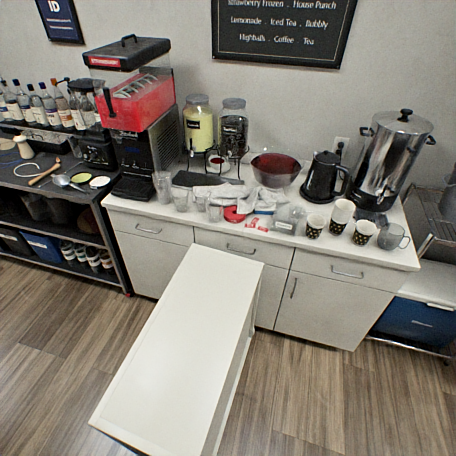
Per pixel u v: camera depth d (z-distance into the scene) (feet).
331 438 4.732
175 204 4.627
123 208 4.595
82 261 6.467
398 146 3.748
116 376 3.080
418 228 5.493
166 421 2.787
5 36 5.345
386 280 4.042
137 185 4.727
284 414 4.977
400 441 4.717
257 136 5.217
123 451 4.582
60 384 5.302
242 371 5.504
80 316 6.333
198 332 3.426
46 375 5.417
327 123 4.719
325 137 4.877
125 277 6.227
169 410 2.852
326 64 4.139
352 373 5.492
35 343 5.872
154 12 4.380
